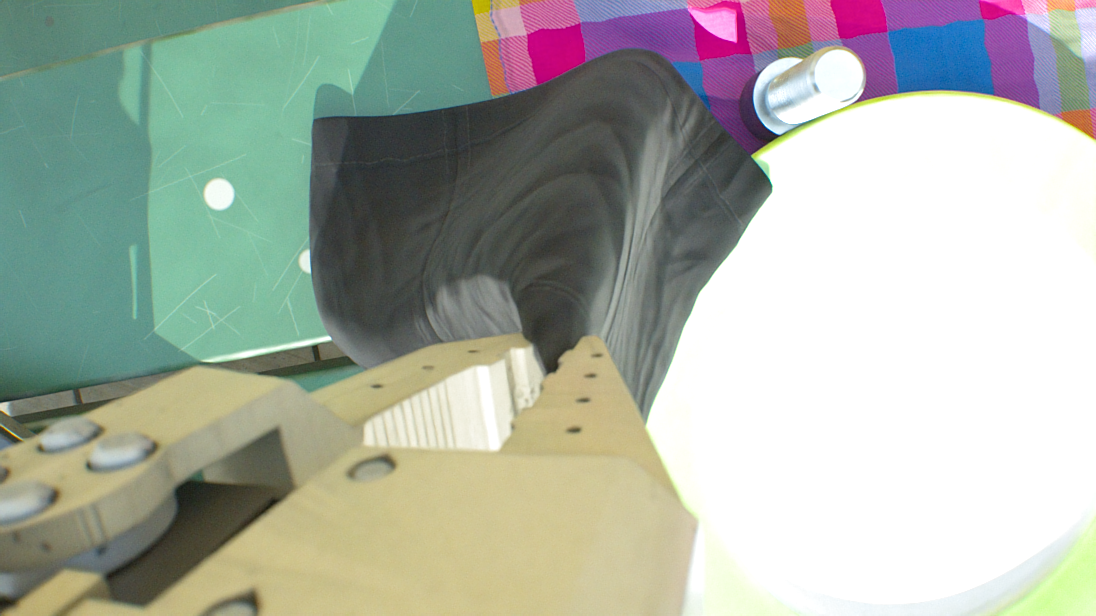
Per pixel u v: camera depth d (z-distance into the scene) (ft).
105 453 0.210
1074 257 0.968
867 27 0.981
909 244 0.985
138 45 0.959
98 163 0.972
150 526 0.212
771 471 1.014
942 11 0.982
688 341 0.951
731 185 0.906
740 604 0.995
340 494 0.207
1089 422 1.019
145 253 0.987
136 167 0.975
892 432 1.014
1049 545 1.030
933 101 0.913
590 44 0.974
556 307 0.425
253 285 0.997
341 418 0.309
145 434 0.232
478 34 0.971
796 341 0.996
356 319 0.834
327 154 0.950
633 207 0.628
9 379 0.999
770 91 0.906
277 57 0.966
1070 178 0.940
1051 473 1.029
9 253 0.981
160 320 0.998
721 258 0.910
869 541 1.030
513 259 0.501
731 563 0.994
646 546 0.185
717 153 0.909
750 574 1.000
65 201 0.976
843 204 0.945
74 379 1.002
